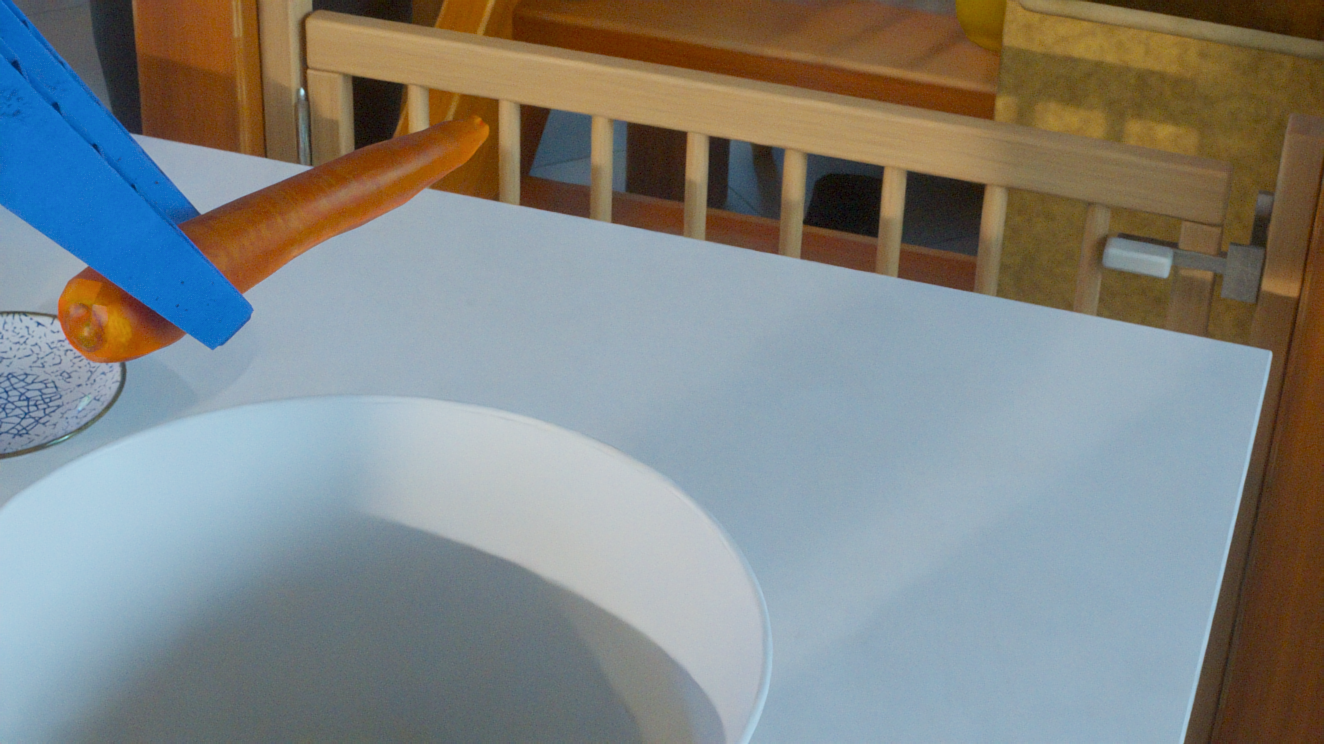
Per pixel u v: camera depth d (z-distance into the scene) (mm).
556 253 1481
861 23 2261
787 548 1221
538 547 778
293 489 779
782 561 1211
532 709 810
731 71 2222
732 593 705
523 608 792
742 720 656
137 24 1691
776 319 1420
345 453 778
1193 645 1161
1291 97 1824
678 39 2223
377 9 2319
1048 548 1228
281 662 809
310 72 1706
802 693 1120
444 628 807
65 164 546
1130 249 1552
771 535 1230
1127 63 1854
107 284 582
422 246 1482
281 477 776
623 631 767
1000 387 1363
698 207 1666
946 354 1393
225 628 793
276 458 774
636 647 764
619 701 781
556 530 771
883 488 1271
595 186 1683
